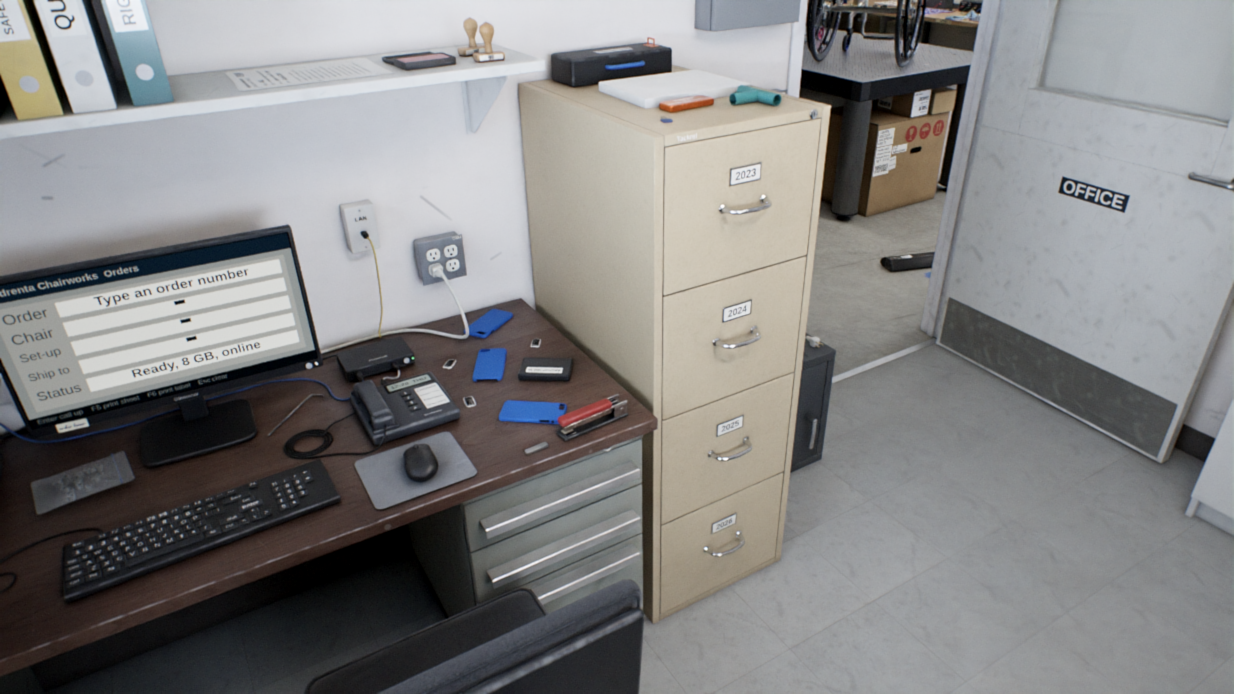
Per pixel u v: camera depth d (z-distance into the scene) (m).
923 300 3.800
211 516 1.418
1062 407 2.955
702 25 2.123
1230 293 2.369
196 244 1.496
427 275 1.997
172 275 1.497
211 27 1.580
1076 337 2.835
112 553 1.336
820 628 2.110
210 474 1.549
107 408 1.541
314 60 1.699
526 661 0.995
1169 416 2.612
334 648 2.080
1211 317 2.424
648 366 1.753
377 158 1.858
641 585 1.951
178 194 1.673
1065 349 2.885
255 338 1.625
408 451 1.548
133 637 2.041
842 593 2.215
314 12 1.664
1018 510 2.500
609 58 1.897
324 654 2.064
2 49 1.215
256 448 1.620
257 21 1.617
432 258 1.983
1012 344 3.078
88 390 1.511
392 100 1.821
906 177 4.836
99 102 1.306
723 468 2.009
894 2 7.073
